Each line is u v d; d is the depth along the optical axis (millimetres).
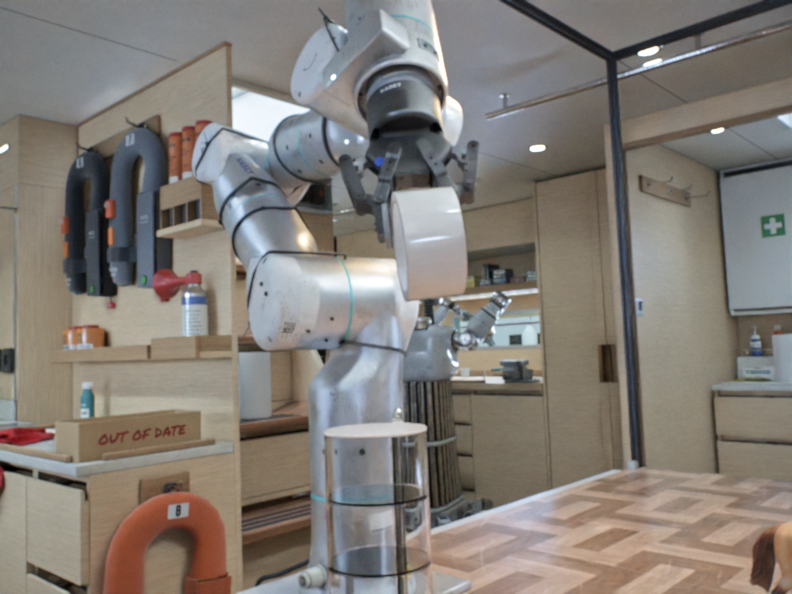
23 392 2433
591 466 3549
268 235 936
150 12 1796
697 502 1326
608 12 1893
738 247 3655
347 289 865
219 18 1842
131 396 2130
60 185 2583
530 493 3783
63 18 1809
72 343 2254
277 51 2058
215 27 1892
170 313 1991
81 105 2435
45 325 2504
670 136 2695
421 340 3617
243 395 2474
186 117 1966
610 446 3484
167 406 1987
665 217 3189
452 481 3722
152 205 1948
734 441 3527
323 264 872
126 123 2207
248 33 1935
